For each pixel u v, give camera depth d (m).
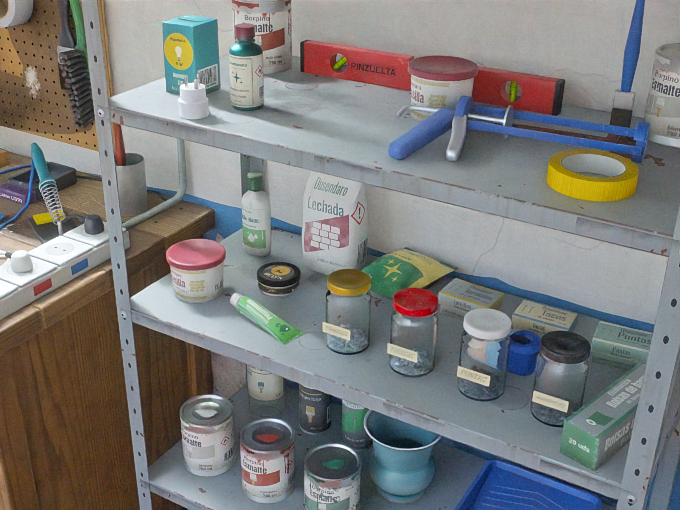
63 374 1.708
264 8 1.491
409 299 1.349
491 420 1.290
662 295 1.040
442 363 1.415
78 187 2.001
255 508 1.661
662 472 1.600
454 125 1.235
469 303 1.499
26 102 2.057
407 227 1.687
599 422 1.204
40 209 1.894
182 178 1.899
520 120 1.347
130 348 1.586
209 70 1.424
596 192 1.082
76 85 1.854
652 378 1.089
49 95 2.009
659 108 1.253
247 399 1.953
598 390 1.358
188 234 1.856
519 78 1.370
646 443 1.129
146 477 1.718
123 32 1.855
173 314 1.532
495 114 1.288
